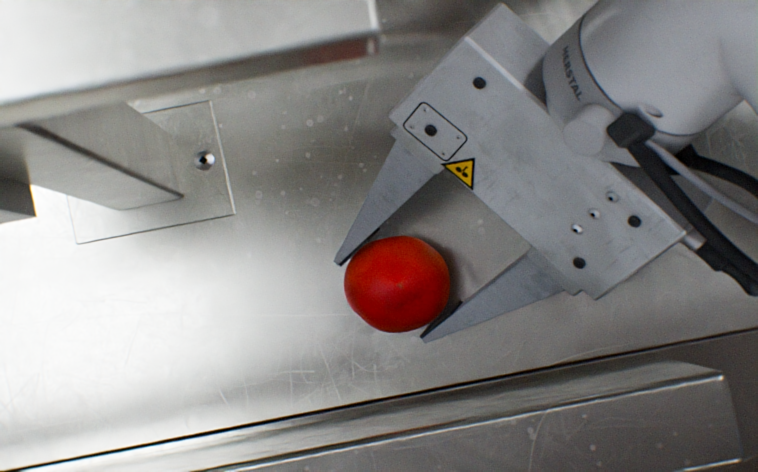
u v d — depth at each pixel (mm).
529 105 725
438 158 773
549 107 720
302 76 912
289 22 340
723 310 906
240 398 905
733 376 904
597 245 754
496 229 908
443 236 908
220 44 340
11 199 651
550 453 733
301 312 906
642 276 907
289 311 906
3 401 905
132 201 859
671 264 907
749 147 910
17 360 905
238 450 802
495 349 905
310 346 905
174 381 905
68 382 905
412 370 905
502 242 908
